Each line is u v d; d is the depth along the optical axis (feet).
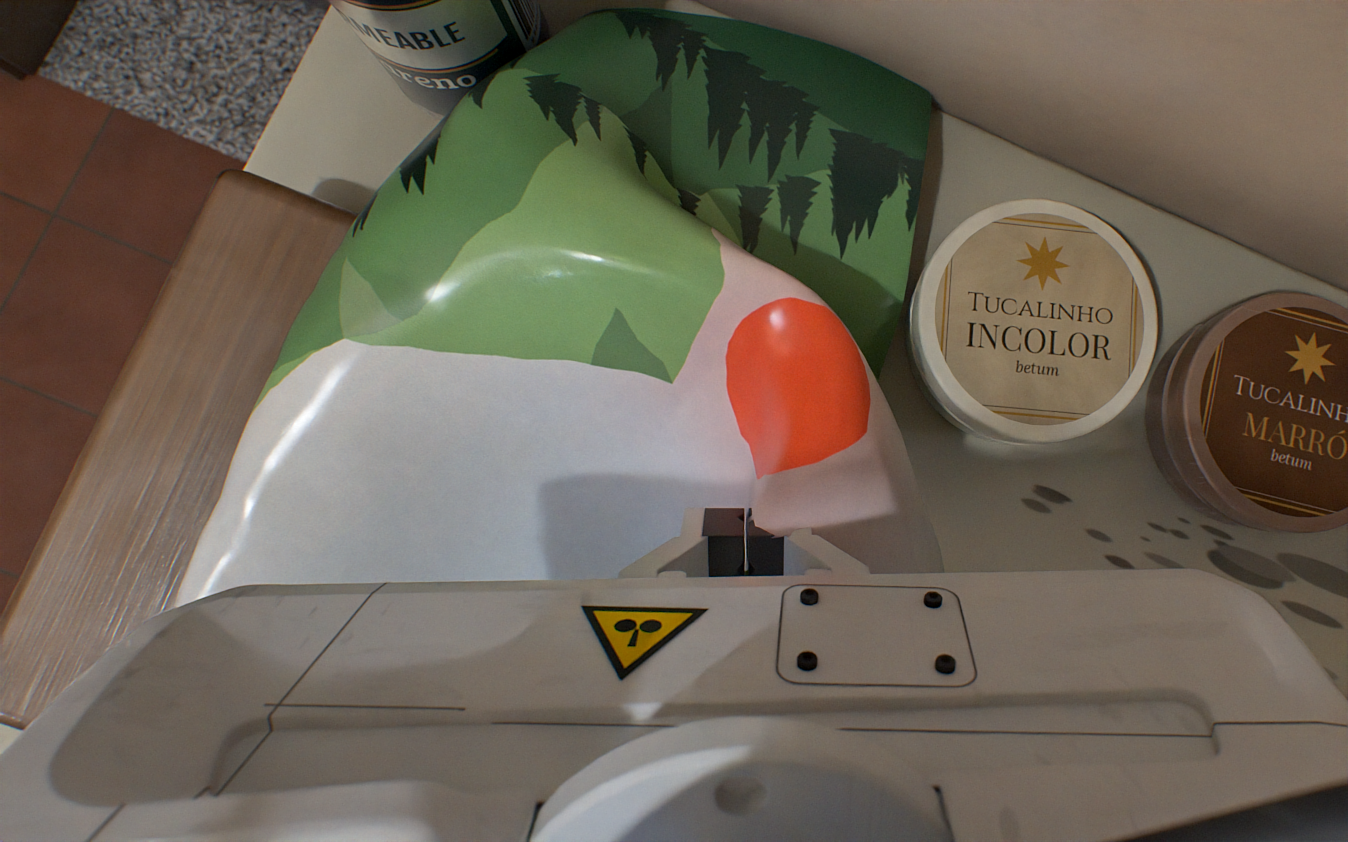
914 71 0.983
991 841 0.370
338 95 0.960
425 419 0.766
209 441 0.794
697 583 0.545
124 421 0.788
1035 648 0.495
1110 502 1.003
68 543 0.774
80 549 0.774
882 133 0.953
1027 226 0.913
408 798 0.335
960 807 0.385
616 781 0.351
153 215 3.592
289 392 0.729
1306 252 1.021
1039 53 0.863
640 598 0.526
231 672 0.450
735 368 0.784
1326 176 0.870
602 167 0.768
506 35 0.854
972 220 0.909
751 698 0.448
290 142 0.950
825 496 0.692
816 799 0.361
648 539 0.893
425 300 0.735
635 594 0.529
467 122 0.782
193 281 0.807
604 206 0.737
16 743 0.379
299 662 0.461
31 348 3.493
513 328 0.756
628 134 0.850
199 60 3.673
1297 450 0.919
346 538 0.764
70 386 3.494
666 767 0.349
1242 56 0.756
